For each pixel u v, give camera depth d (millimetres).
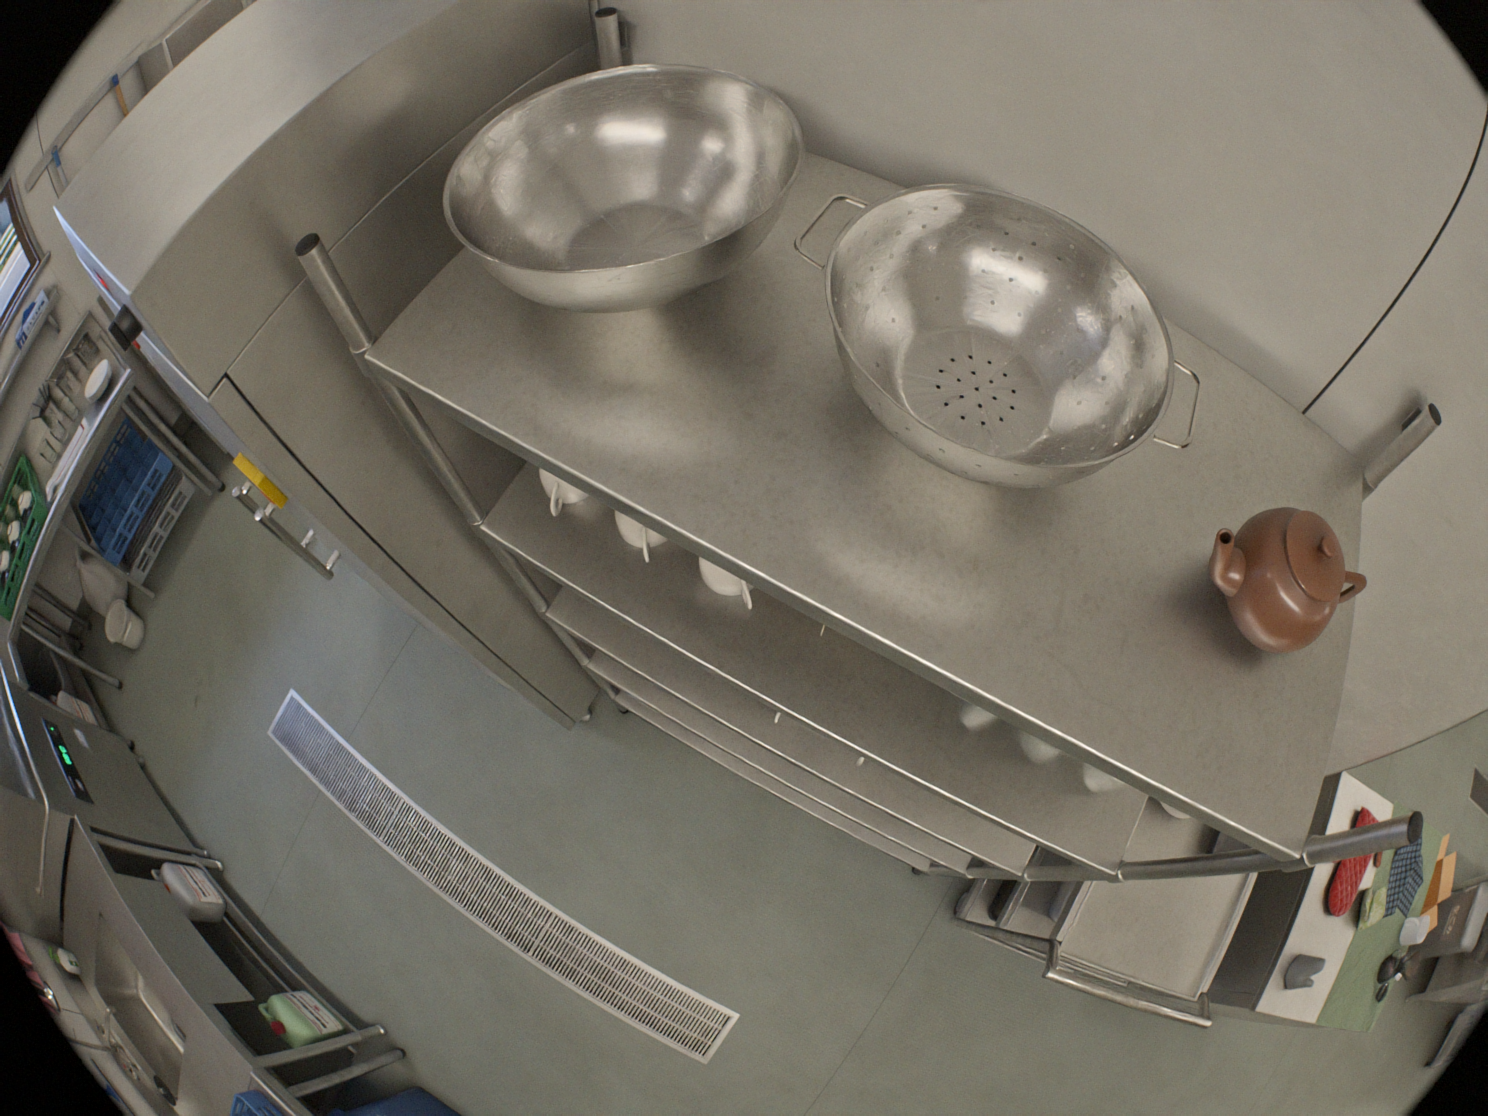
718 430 560
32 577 1321
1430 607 653
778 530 529
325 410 648
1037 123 556
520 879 1911
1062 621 506
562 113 595
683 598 909
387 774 2007
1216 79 396
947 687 507
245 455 746
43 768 1018
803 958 1849
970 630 503
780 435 559
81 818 1065
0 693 945
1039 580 518
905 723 854
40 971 491
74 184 497
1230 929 1082
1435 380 443
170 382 865
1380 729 926
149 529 2115
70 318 1482
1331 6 230
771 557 521
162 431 1915
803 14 567
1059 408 555
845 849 1978
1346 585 521
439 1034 1678
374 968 1745
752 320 603
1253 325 588
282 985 1516
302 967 1704
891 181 718
